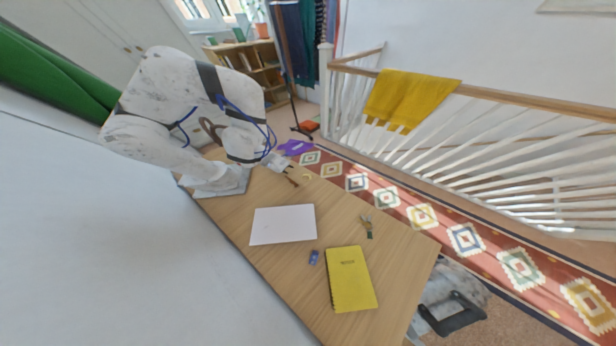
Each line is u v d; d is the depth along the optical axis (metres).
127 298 0.148
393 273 0.303
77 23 0.725
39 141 0.263
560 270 0.860
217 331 0.172
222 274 0.256
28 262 0.128
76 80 0.400
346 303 0.266
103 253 0.170
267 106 2.167
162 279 0.185
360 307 0.263
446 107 1.340
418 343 0.684
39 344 0.099
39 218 0.161
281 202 0.417
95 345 0.112
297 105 2.361
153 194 0.340
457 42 0.982
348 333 0.249
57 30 0.705
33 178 0.197
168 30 0.932
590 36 0.718
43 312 0.111
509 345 0.678
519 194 1.368
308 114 2.159
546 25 0.759
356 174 1.373
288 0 0.725
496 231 1.012
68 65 0.386
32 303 0.111
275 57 1.921
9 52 0.312
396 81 0.749
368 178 1.339
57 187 0.207
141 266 0.184
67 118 0.405
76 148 0.312
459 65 1.067
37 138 0.266
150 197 0.322
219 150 0.575
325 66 0.923
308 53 0.954
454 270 0.636
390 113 0.930
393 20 1.074
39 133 0.281
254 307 0.236
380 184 1.292
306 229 0.345
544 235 0.994
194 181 0.376
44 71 0.350
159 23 0.891
